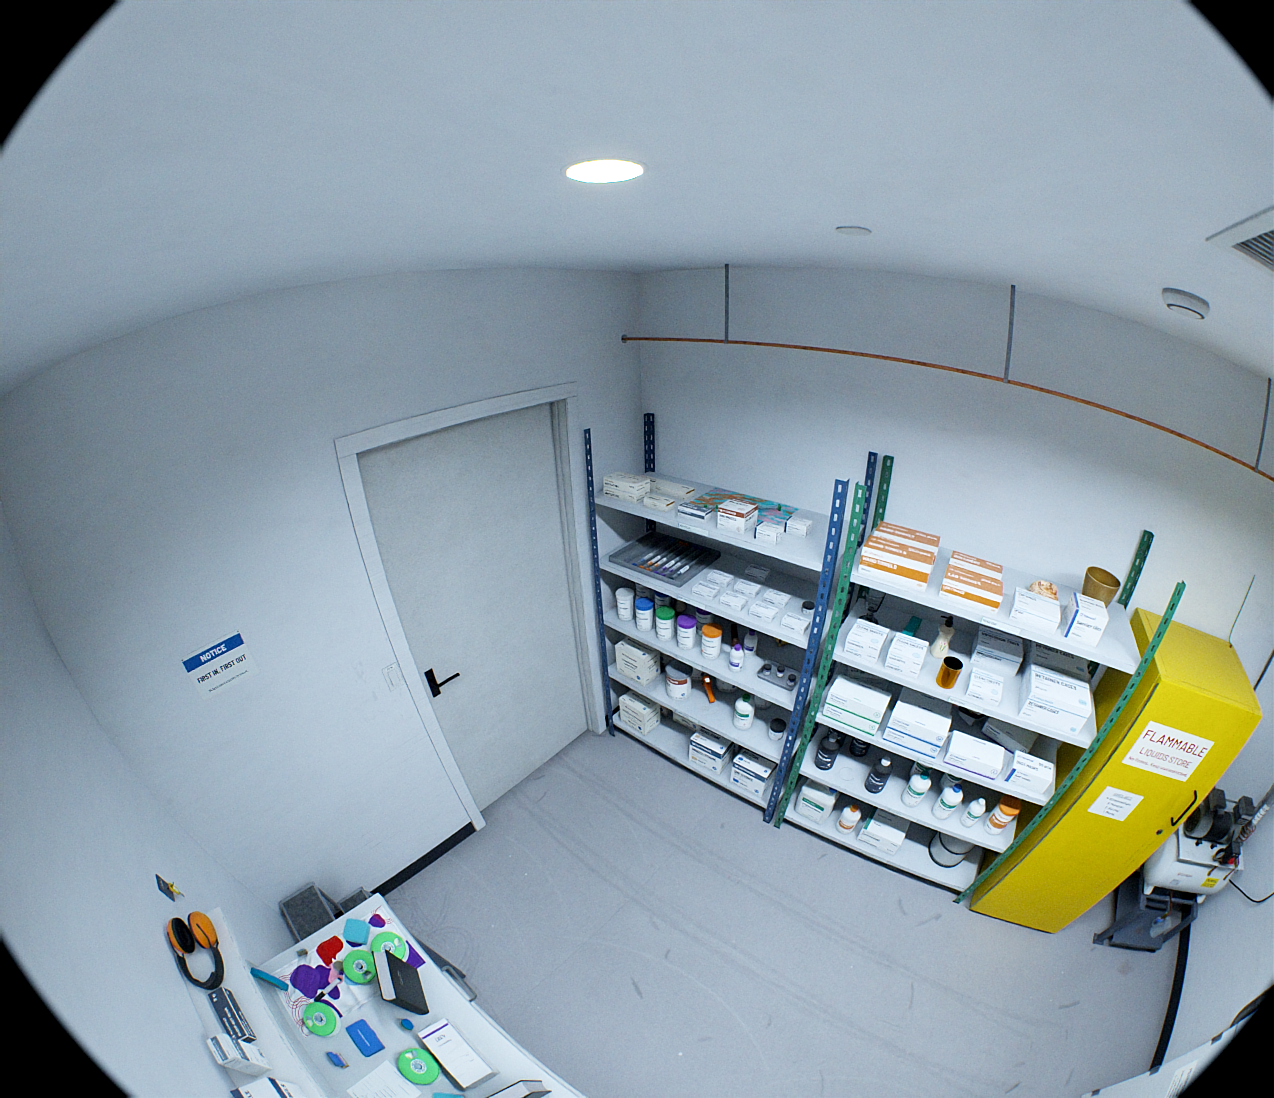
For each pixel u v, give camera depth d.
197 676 0.991
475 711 2.137
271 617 1.204
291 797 1.315
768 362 1.892
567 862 2.070
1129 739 0.927
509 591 2.139
